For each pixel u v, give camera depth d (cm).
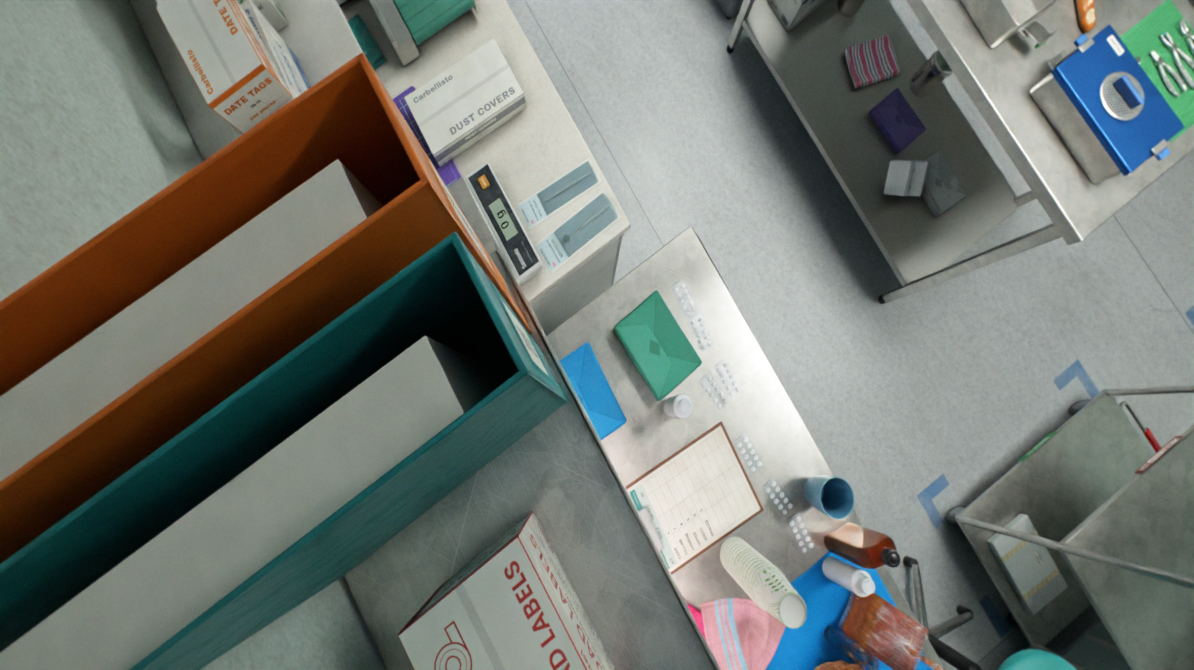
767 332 212.6
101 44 53.3
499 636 36.0
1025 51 132.3
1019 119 130.1
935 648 181.1
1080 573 147.6
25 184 35.2
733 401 119.6
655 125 223.5
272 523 17.0
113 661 16.4
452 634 36.0
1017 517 188.8
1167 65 130.4
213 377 18.5
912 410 208.8
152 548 16.9
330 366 18.9
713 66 226.8
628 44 228.0
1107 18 133.4
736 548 108.7
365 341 19.1
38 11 46.1
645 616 45.6
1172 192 219.8
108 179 43.7
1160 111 120.5
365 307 16.8
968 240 196.7
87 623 16.6
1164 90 130.6
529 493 46.9
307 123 18.4
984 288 214.8
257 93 49.6
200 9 48.3
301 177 20.4
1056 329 212.8
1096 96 121.0
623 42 228.1
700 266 123.5
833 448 207.0
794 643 113.3
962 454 206.7
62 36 47.6
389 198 25.3
